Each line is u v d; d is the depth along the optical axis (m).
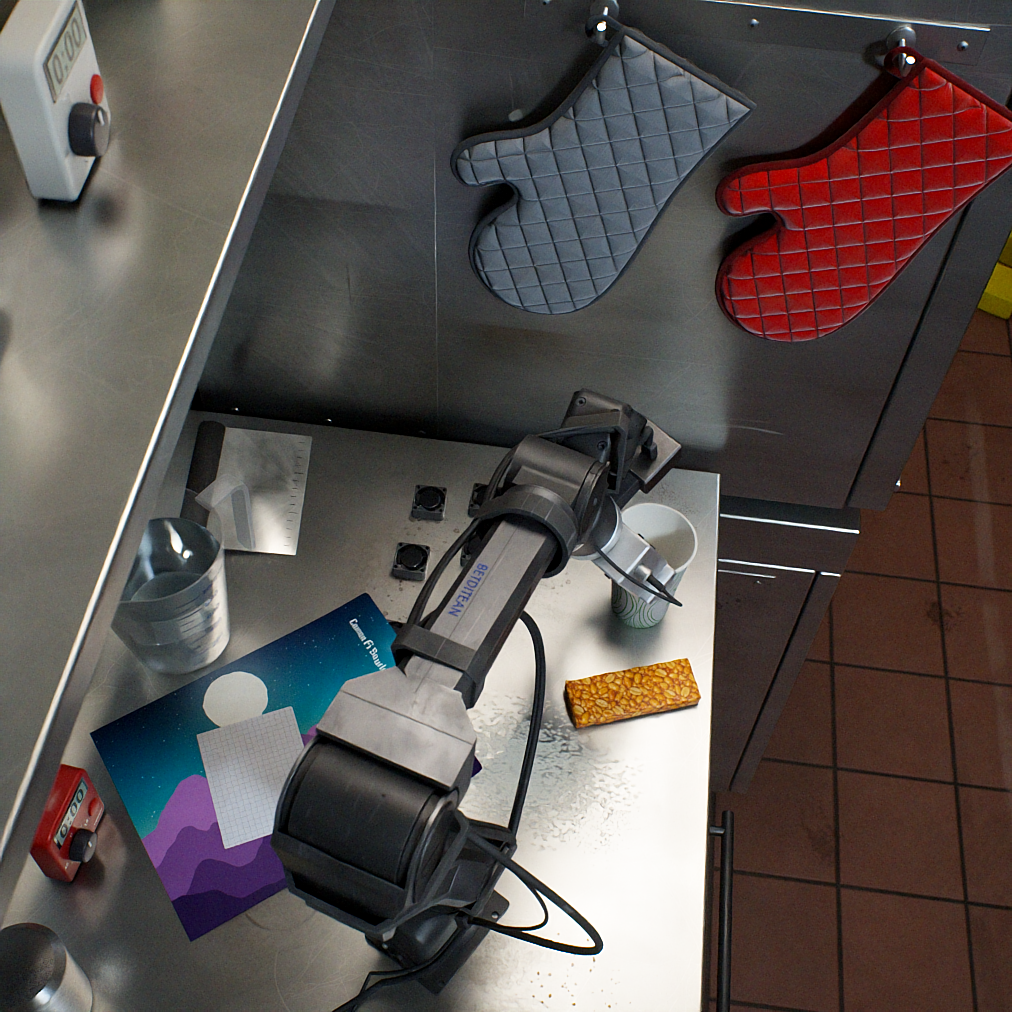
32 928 0.939
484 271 1.141
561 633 1.217
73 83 0.636
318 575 1.246
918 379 1.228
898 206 1.025
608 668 1.197
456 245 1.163
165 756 1.127
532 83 1.018
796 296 1.117
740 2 0.941
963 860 2.048
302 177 1.121
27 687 0.495
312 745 0.683
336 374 1.321
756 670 1.686
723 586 1.539
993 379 2.666
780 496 1.392
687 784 1.131
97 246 0.641
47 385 0.586
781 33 0.954
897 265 1.077
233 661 1.186
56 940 0.938
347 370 1.314
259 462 1.316
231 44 0.744
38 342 0.601
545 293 1.152
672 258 1.143
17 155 0.633
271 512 1.283
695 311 1.191
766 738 1.834
